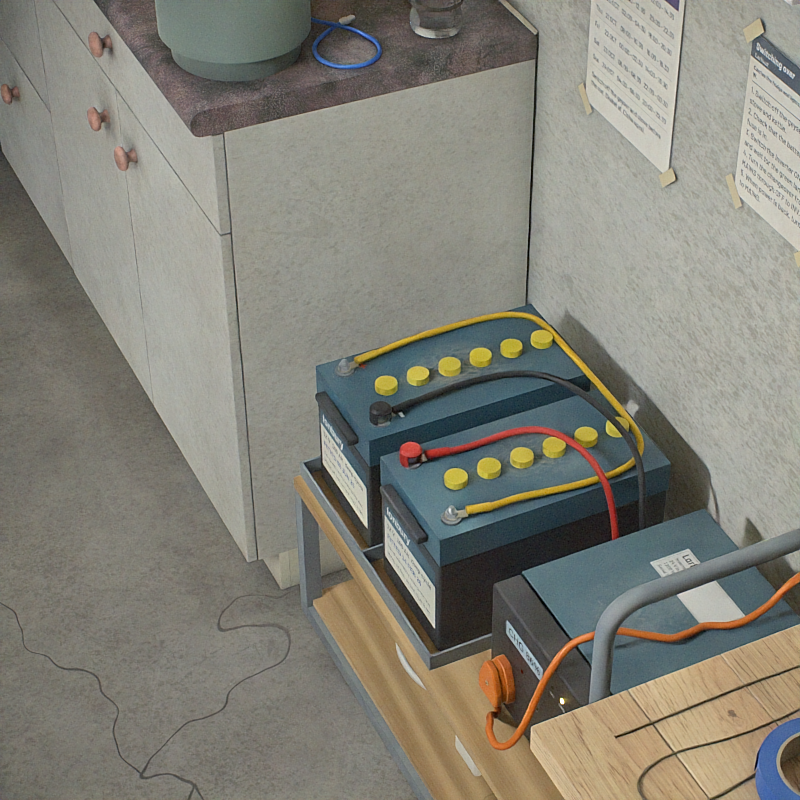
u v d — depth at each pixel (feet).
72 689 9.405
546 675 7.255
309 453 9.471
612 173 8.348
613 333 8.797
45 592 9.897
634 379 8.740
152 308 9.988
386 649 9.175
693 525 7.879
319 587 9.376
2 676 9.454
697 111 7.551
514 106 8.768
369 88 8.326
